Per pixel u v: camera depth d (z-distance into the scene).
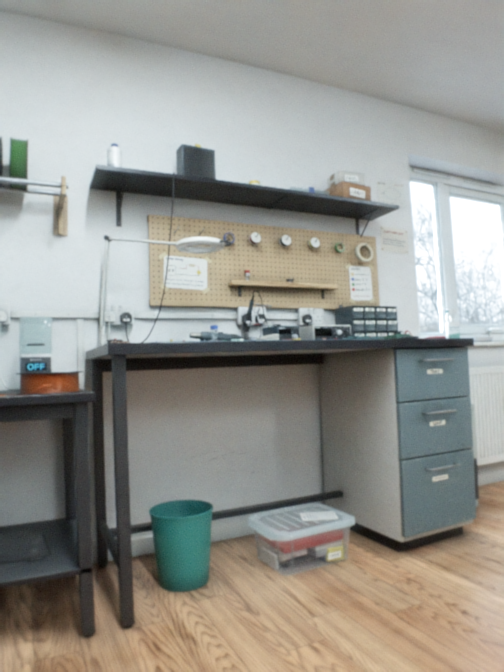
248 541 2.233
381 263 2.813
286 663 1.281
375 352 2.129
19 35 2.051
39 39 2.087
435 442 2.067
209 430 2.293
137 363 2.102
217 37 2.298
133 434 2.142
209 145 2.404
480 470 3.028
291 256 2.522
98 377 2.020
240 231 2.408
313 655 1.313
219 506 2.285
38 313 1.995
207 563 1.800
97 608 1.620
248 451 2.370
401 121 2.973
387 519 2.055
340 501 2.368
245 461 2.359
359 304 2.685
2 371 1.937
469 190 3.417
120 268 2.172
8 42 2.030
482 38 2.339
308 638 1.401
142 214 2.233
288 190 2.298
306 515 2.033
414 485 2.001
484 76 2.676
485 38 2.339
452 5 2.106
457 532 2.173
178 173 2.192
